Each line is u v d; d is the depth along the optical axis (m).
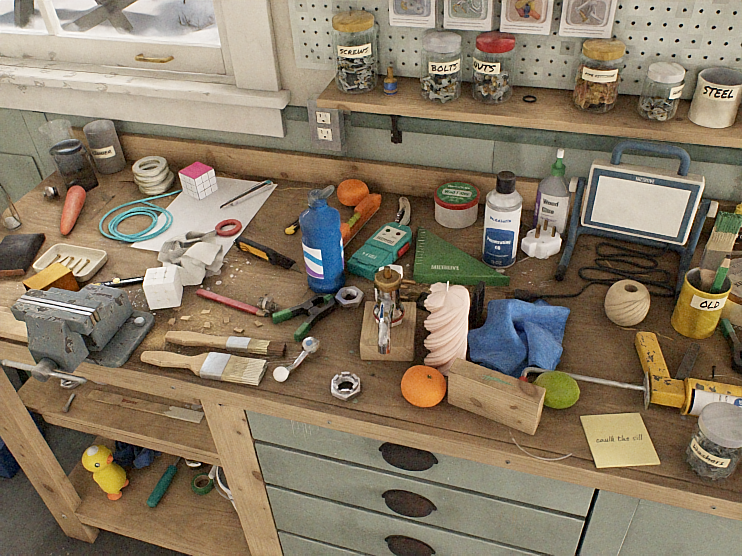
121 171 1.645
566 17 1.130
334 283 1.243
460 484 1.141
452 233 1.382
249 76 1.428
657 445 0.965
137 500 1.781
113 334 1.172
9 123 1.760
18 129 1.764
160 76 1.529
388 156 1.475
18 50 1.641
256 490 1.374
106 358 1.135
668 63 1.120
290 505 1.371
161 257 1.342
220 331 1.193
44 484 1.694
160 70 1.568
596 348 1.116
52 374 1.065
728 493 0.901
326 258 1.195
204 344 1.156
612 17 1.109
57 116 1.693
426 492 1.189
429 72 1.201
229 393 1.085
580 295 1.218
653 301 1.196
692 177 1.116
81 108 1.630
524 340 1.110
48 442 2.141
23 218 1.506
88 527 1.831
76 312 1.061
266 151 1.543
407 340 1.103
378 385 1.078
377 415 1.032
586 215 1.218
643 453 0.952
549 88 1.266
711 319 1.093
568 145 1.325
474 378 0.981
